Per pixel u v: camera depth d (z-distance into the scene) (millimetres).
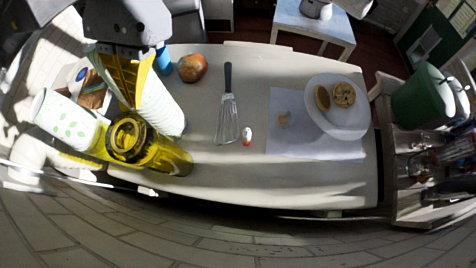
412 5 1158
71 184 385
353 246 276
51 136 239
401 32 1630
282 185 412
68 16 527
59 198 220
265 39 1720
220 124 467
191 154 439
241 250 274
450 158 297
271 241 350
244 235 387
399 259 153
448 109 247
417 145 402
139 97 184
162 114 323
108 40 113
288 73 526
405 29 1531
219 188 411
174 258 190
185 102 492
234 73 525
